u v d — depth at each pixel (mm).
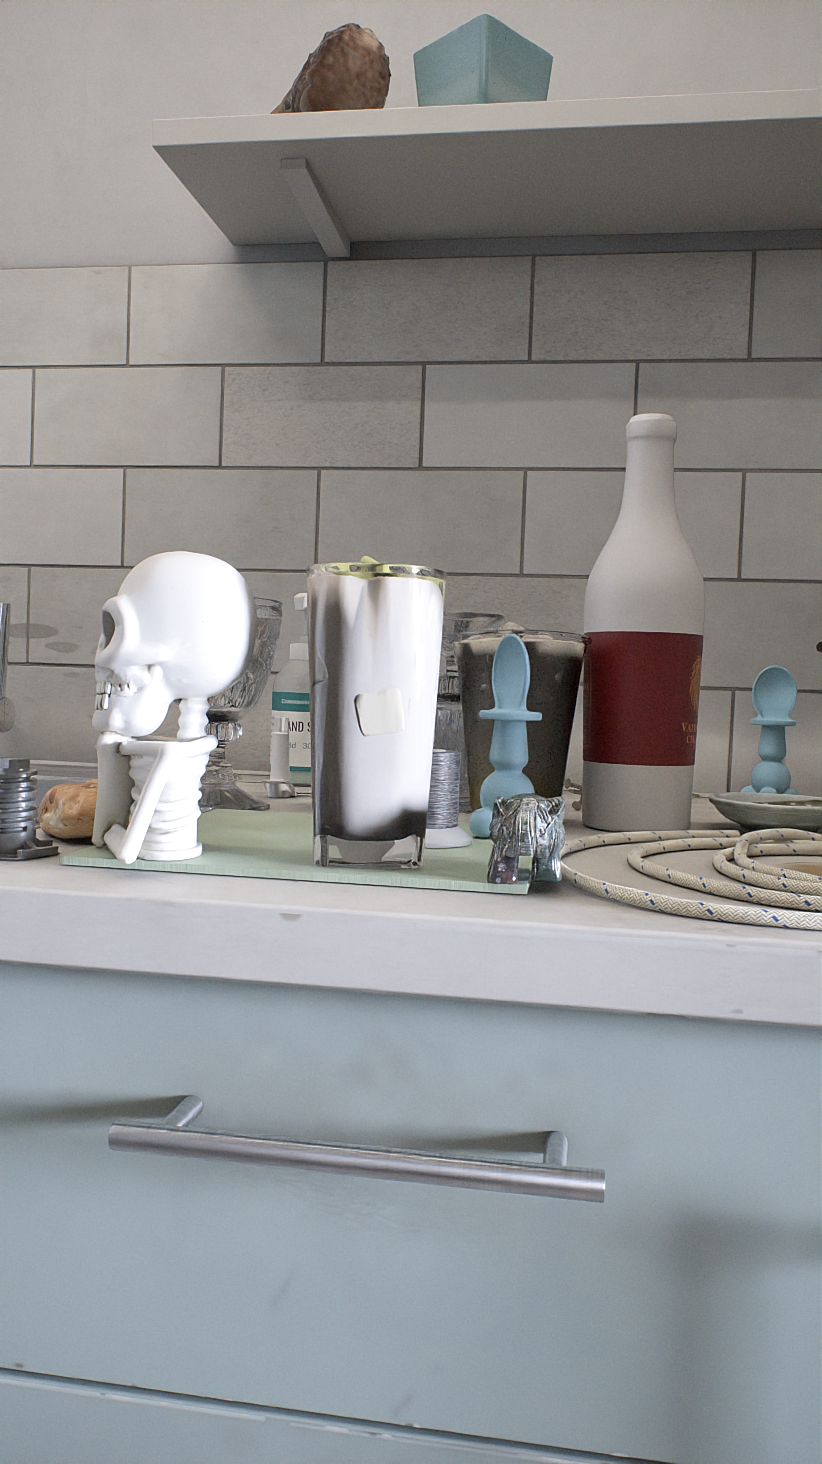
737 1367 456
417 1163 430
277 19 1072
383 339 1058
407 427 1058
